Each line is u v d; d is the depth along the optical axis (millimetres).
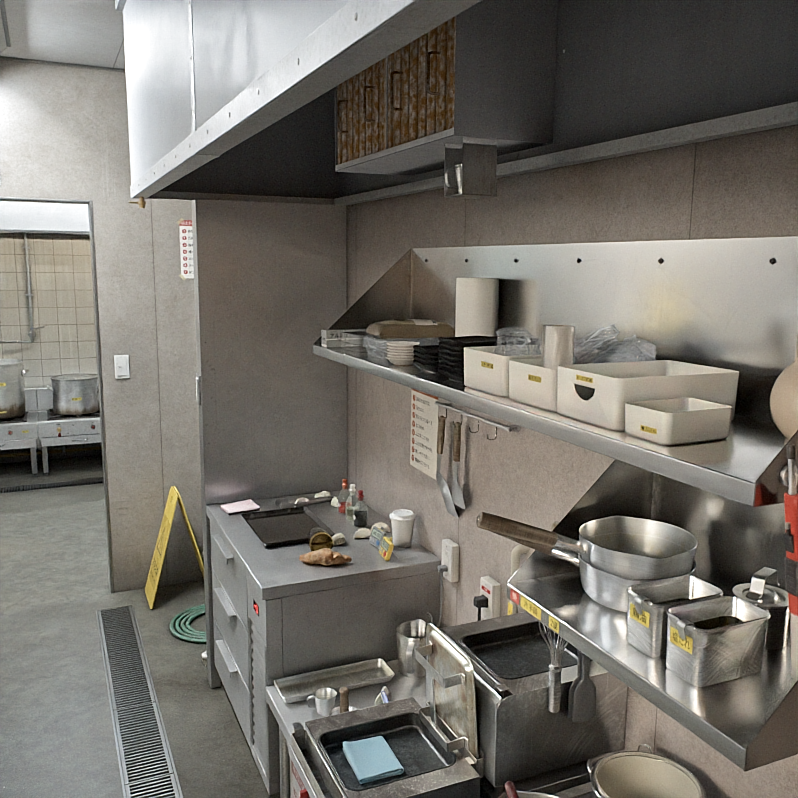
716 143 1462
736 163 1423
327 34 920
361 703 2343
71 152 3867
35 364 6963
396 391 2886
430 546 2700
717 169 1464
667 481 1629
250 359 3176
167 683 3373
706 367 1437
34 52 3606
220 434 3174
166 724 3075
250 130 1420
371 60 921
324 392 3326
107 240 3995
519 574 1566
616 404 1277
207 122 1586
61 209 6133
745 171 1406
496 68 1826
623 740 1803
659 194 1604
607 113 1730
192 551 4426
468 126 1821
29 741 2959
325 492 3277
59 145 3841
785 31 1312
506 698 1647
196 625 3912
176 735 3004
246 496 3259
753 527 1435
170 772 2788
